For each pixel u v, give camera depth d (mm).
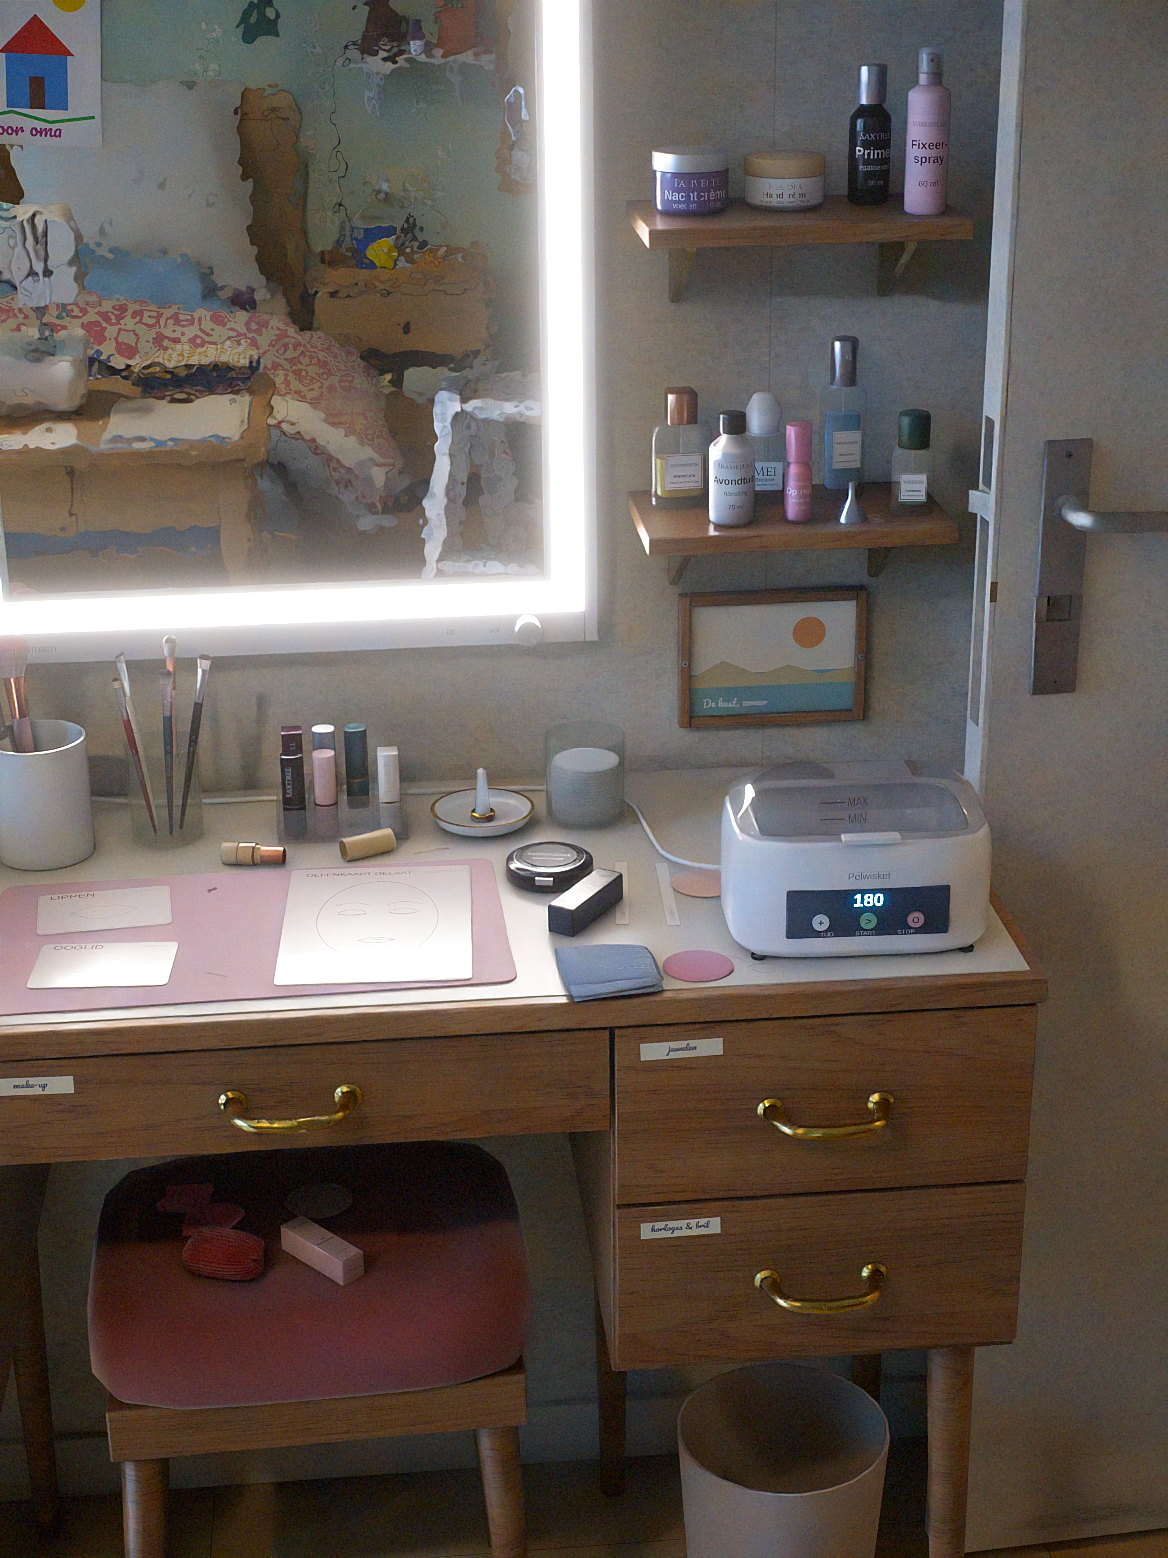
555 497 2081
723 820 1887
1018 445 1927
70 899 1955
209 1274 1977
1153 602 1997
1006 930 1891
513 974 1825
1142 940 2115
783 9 1985
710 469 2006
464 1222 2060
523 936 1890
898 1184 1879
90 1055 1766
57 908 1939
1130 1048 2154
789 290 2072
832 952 1839
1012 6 1819
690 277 2059
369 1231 2057
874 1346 1933
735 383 2097
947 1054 1840
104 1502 2436
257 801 2151
